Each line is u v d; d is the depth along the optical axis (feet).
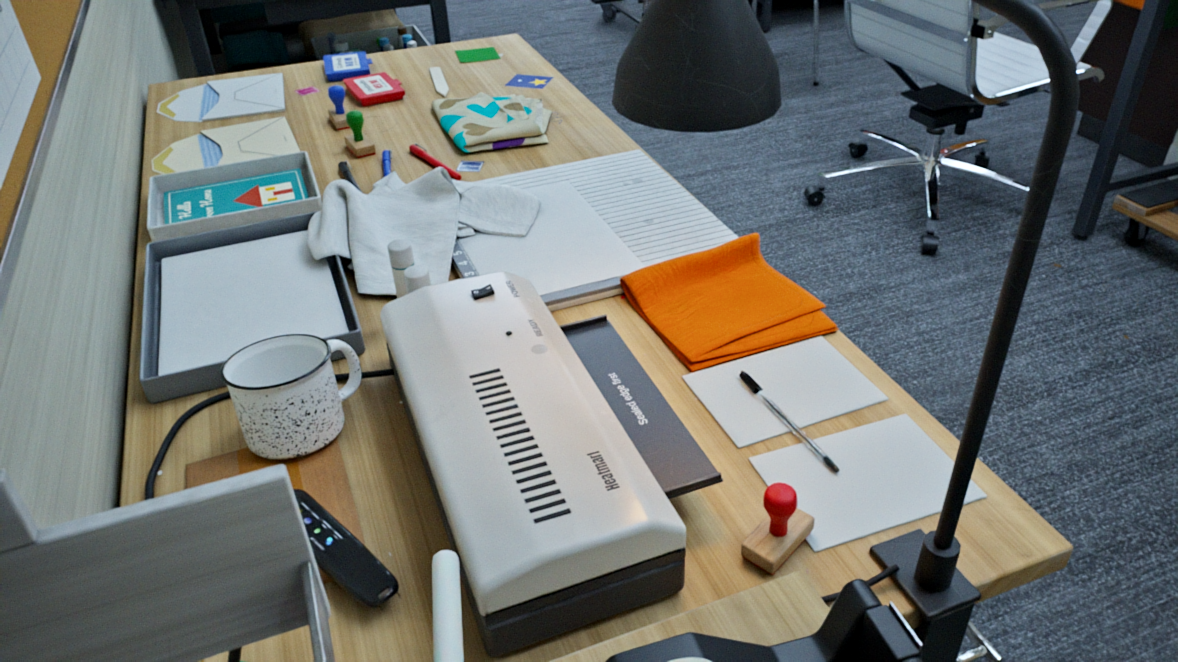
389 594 2.078
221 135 4.503
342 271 3.224
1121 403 6.495
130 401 2.791
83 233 2.959
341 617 2.109
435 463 2.176
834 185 9.510
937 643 2.144
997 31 13.766
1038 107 11.194
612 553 1.947
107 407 2.716
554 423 2.225
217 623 0.892
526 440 2.167
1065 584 5.184
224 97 4.949
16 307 2.129
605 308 3.169
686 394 2.765
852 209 9.053
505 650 1.984
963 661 2.558
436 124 4.609
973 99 7.661
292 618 0.927
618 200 3.788
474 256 3.419
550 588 1.930
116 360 2.975
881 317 7.459
